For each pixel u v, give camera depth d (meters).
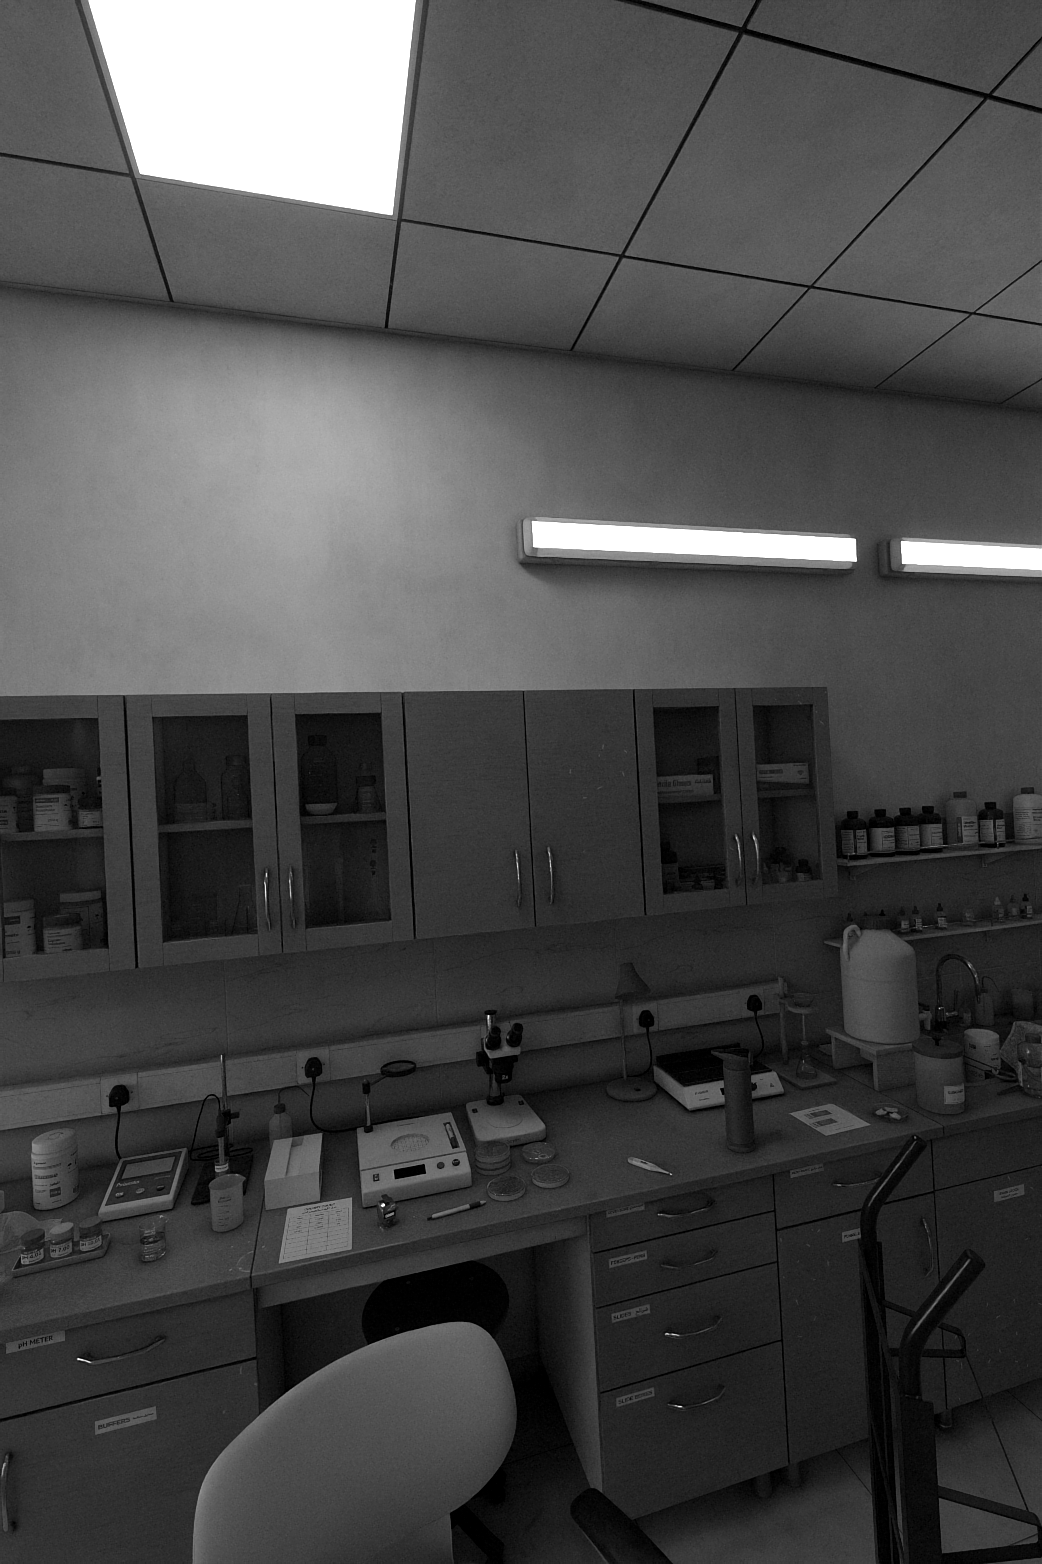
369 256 1.936
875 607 2.723
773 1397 1.852
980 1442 2.006
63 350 2.009
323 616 2.180
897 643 2.746
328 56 1.408
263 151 1.605
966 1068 2.467
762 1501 1.873
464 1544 1.804
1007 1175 2.072
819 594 2.658
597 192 1.767
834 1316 1.907
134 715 1.746
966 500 2.853
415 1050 2.176
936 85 1.538
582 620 2.404
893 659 2.740
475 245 1.918
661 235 1.915
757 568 2.542
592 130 1.601
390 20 1.349
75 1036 1.976
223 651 2.102
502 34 1.389
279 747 1.834
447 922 1.938
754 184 1.767
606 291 2.119
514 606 2.342
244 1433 1.077
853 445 2.714
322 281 2.020
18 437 1.974
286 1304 2.086
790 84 1.518
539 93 1.510
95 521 2.020
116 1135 1.931
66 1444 1.428
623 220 1.858
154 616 2.055
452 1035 2.207
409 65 1.431
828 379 2.647
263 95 1.478
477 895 1.962
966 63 1.493
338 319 2.181
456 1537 1.822
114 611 2.027
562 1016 2.304
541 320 2.235
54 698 1.701
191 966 2.059
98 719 1.725
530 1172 1.829
